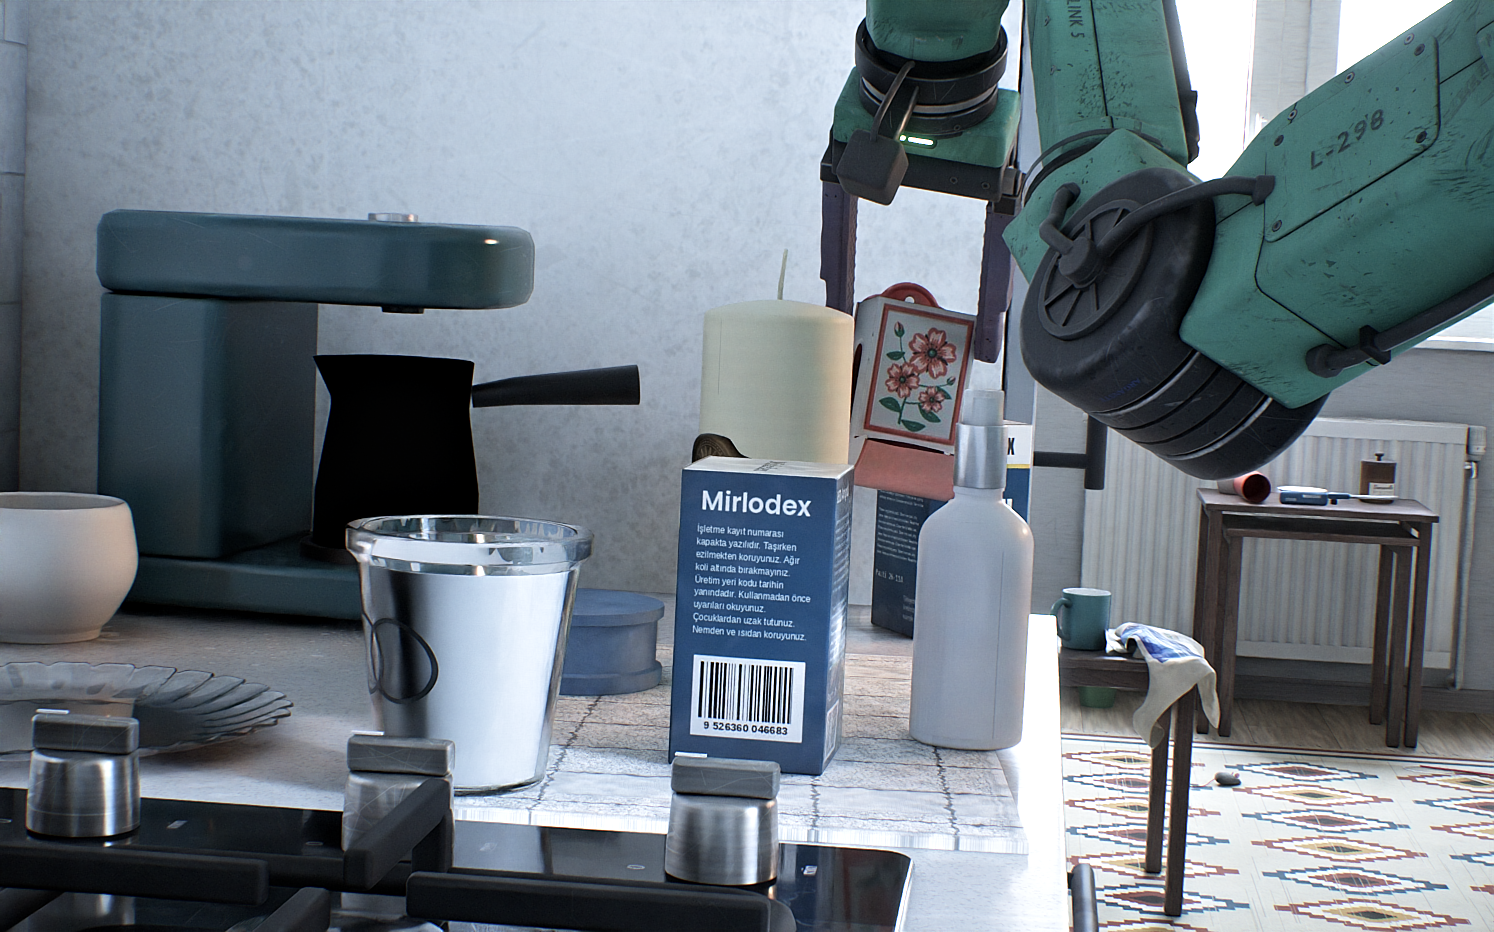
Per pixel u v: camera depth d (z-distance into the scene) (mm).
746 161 1444
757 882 796
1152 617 6276
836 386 1167
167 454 1296
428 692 896
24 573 1185
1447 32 805
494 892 625
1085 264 880
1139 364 862
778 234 1445
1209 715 4261
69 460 1506
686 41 1442
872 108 1169
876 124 1108
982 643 1025
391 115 1465
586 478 1471
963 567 1023
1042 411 6361
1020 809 948
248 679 1141
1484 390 6231
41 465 1508
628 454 1467
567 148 1455
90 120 1486
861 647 1305
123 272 1288
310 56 1467
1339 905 4345
